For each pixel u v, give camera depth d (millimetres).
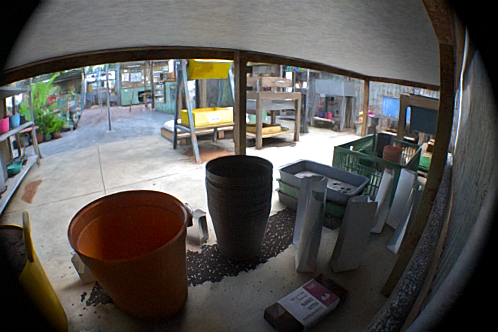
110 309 421
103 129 4068
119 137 3262
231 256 659
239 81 812
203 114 2189
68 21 226
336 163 1126
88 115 7287
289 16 353
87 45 409
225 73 2270
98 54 522
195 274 597
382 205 734
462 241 327
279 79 2571
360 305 452
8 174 1312
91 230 456
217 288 551
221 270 619
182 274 448
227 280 582
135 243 572
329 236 765
